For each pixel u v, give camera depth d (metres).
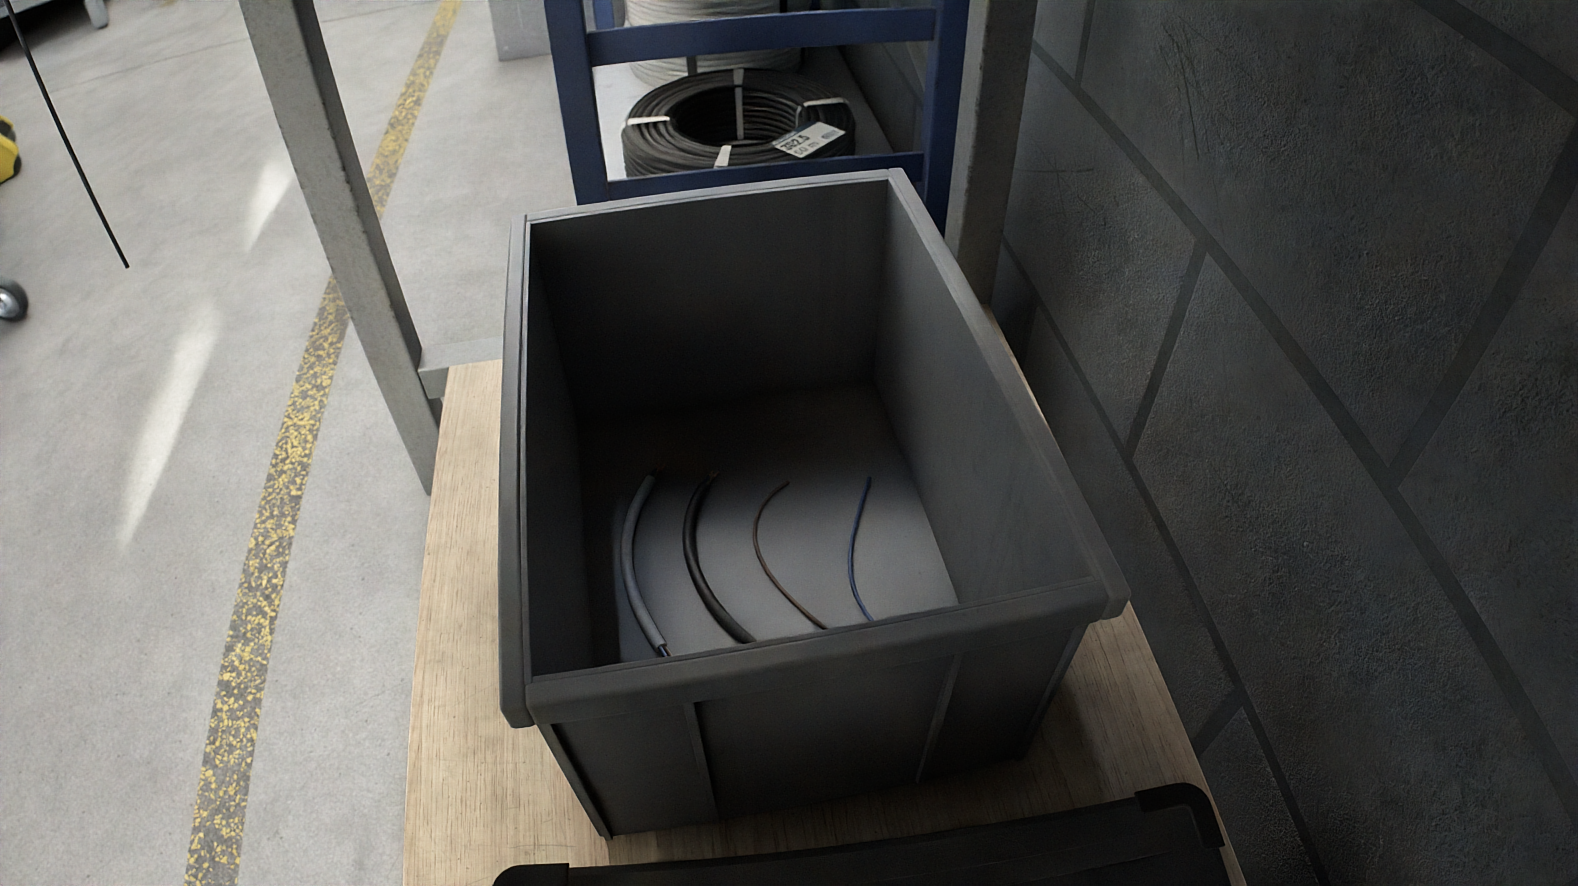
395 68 1.859
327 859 0.711
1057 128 0.775
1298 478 0.504
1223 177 0.538
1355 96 0.401
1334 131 0.424
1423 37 0.344
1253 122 0.494
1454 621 0.378
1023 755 0.571
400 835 0.733
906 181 0.672
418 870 0.529
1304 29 0.428
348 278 0.767
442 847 0.541
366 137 1.627
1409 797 0.410
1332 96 0.419
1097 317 0.758
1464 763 0.369
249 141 1.658
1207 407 0.601
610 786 0.487
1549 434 0.311
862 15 0.916
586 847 0.546
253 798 0.745
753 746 0.481
